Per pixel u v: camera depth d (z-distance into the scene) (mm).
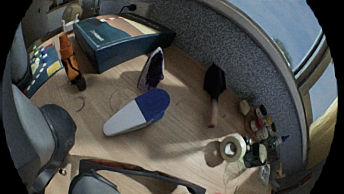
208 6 203
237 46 243
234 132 220
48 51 113
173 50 322
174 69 259
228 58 287
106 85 160
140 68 214
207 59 334
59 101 101
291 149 213
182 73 262
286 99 194
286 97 192
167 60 271
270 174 175
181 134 166
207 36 282
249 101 320
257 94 282
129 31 184
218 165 154
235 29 212
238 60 268
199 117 202
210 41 287
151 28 235
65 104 106
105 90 154
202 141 173
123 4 328
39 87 76
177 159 139
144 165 117
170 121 172
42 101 76
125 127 116
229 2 192
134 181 99
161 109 130
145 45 222
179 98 209
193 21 269
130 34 177
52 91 97
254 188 135
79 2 404
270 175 171
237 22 164
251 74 262
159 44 268
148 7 280
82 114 116
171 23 313
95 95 141
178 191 108
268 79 225
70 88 122
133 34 181
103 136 116
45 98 82
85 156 88
